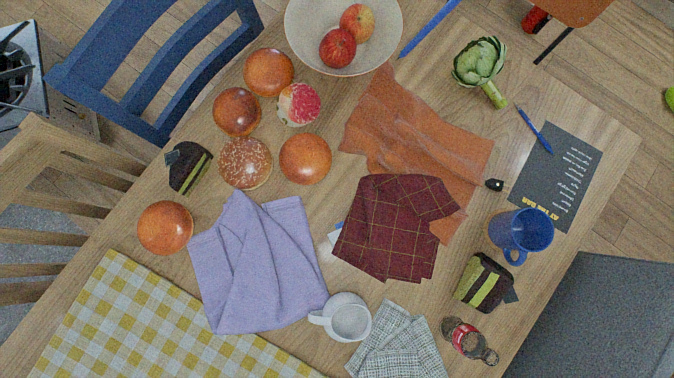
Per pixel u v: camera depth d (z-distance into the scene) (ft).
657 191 4.775
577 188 2.277
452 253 2.208
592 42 5.133
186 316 2.091
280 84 2.225
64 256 4.594
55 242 2.389
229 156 2.152
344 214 2.244
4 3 5.192
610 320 1.944
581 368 1.917
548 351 2.195
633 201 4.751
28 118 1.767
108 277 2.112
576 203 2.261
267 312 2.013
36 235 2.219
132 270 2.127
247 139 2.199
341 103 2.362
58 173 4.772
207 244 2.179
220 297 2.121
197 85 2.614
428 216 2.215
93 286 2.098
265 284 2.049
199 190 2.263
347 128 2.237
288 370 2.041
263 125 2.335
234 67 2.400
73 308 2.075
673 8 4.858
